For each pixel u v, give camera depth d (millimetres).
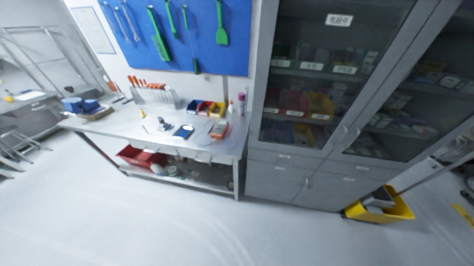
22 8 1450
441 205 1300
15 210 1084
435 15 292
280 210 1243
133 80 1004
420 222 1170
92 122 906
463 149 1539
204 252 976
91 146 1068
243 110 1013
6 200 1141
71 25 1707
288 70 475
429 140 580
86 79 2264
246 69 895
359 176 727
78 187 1309
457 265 909
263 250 1001
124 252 942
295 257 972
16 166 1331
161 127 850
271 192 1132
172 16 757
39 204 1146
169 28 803
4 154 1500
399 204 1037
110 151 1727
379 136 856
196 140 803
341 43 701
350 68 440
